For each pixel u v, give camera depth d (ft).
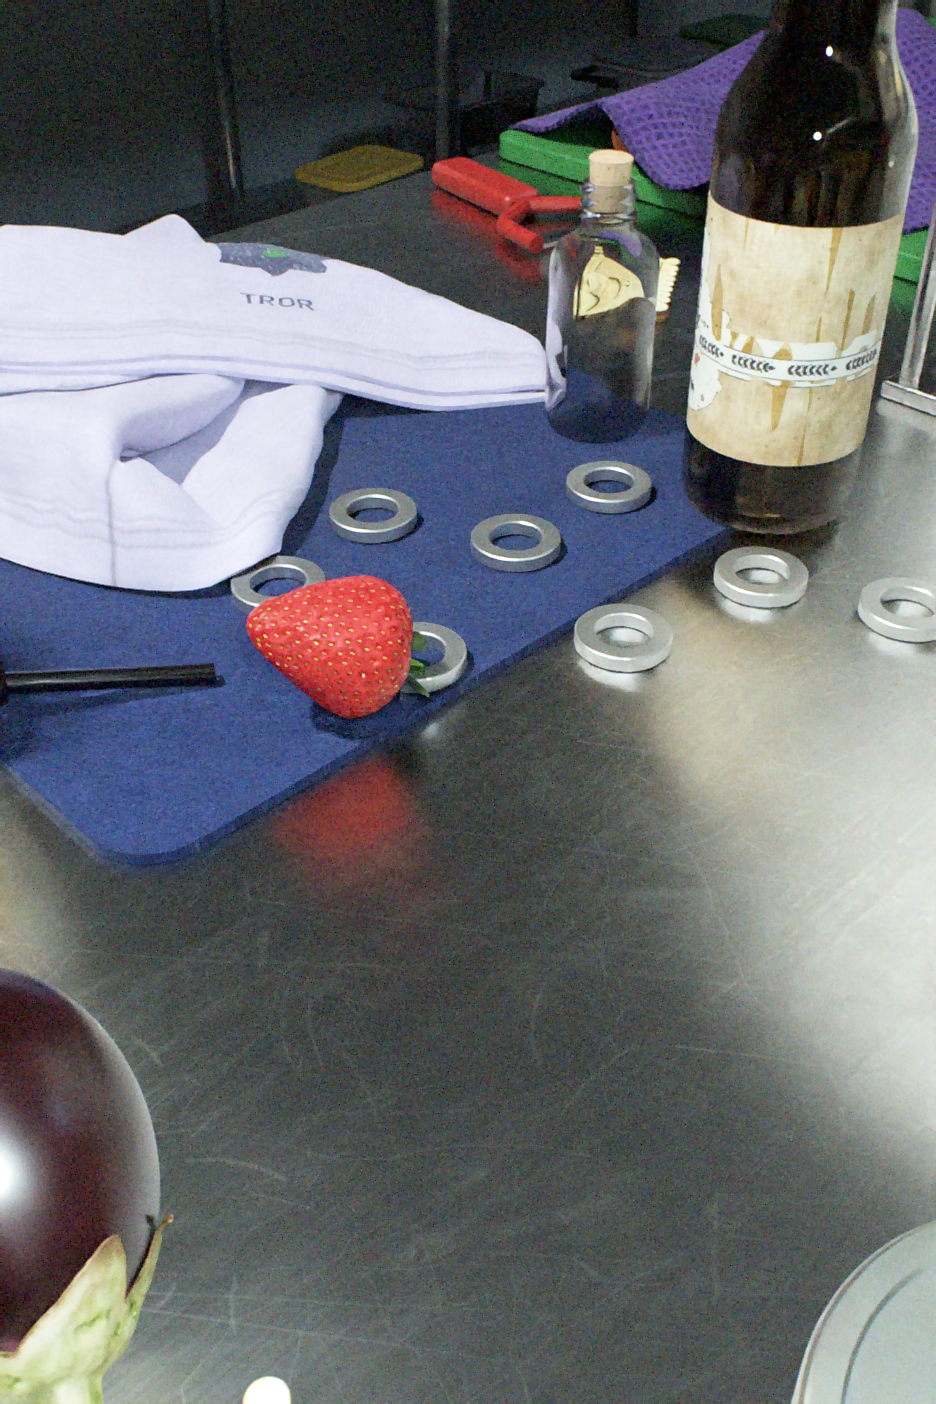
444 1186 0.931
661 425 1.785
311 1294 0.871
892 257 1.411
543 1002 1.055
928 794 1.240
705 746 1.294
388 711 1.317
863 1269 0.590
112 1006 1.053
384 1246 0.897
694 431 1.557
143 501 1.439
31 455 1.523
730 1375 0.830
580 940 1.104
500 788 1.249
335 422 1.795
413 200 2.525
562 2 10.429
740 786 1.250
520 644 1.403
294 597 1.233
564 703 1.347
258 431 1.665
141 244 1.891
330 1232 0.905
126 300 1.782
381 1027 1.037
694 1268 0.884
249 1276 0.881
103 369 1.708
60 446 1.490
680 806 1.229
